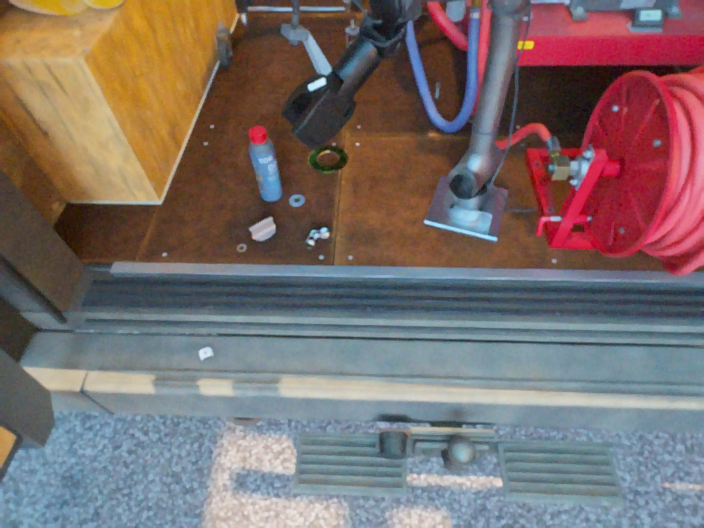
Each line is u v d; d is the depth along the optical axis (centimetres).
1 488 121.1
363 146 114.0
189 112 119.3
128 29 90.1
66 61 77.1
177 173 110.0
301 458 90.0
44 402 78.0
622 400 82.4
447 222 96.5
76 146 91.9
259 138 90.3
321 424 128.7
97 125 87.5
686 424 87.9
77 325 93.3
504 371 86.4
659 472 118.8
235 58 140.7
